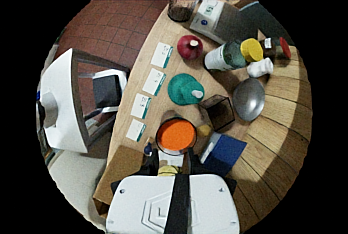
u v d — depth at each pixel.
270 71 0.290
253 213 0.181
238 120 0.404
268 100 0.351
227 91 0.368
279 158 0.223
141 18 0.934
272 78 0.345
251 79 0.315
